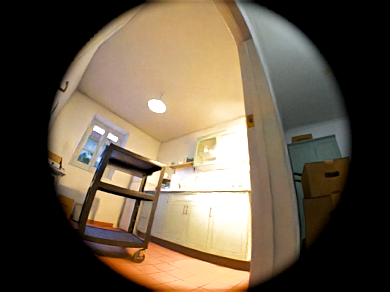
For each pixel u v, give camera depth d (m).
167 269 1.104
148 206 2.498
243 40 1.194
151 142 4.116
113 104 3.020
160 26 1.576
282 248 0.402
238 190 1.638
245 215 1.465
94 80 2.422
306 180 0.737
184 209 1.985
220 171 2.601
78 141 2.533
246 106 0.809
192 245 1.639
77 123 2.562
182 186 2.993
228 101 2.606
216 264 1.423
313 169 0.696
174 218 2.020
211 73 2.134
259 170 0.587
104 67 2.161
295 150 2.572
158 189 1.482
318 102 2.494
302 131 3.137
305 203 0.607
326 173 0.670
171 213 2.100
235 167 2.434
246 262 1.265
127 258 1.160
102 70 2.217
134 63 2.084
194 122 3.299
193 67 2.076
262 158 0.593
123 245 1.072
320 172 0.668
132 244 1.127
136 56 1.974
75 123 2.527
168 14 1.440
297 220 0.431
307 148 2.446
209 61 1.961
